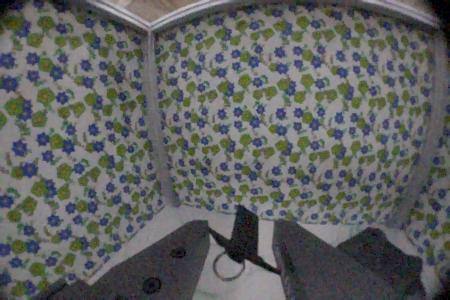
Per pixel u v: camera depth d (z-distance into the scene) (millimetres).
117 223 281
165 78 344
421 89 113
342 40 172
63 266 129
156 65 338
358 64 177
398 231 198
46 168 133
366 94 192
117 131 283
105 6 140
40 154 122
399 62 125
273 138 308
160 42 308
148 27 272
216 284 216
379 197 240
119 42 227
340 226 306
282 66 245
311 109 255
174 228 376
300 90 250
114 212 276
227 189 400
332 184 288
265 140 316
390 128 187
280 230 69
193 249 58
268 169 337
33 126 107
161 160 417
